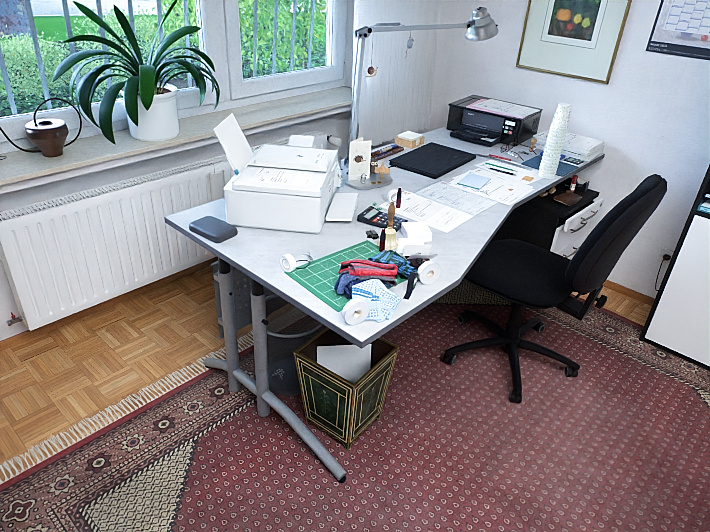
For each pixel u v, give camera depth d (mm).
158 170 2723
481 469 2032
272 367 2229
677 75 2588
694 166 2670
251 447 2070
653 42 2601
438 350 2607
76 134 2464
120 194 2461
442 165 2567
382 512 1862
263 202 1925
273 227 1971
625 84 2753
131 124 2461
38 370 2384
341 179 2249
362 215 2065
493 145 2928
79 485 1900
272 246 1883
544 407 2319
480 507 1897
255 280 1736
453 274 1780
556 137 2447
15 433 2090
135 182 2541
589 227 3140
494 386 2414
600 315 2918
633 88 2734
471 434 2173
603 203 3037
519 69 3100
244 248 1863
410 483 1966
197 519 1810
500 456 2088
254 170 2019
